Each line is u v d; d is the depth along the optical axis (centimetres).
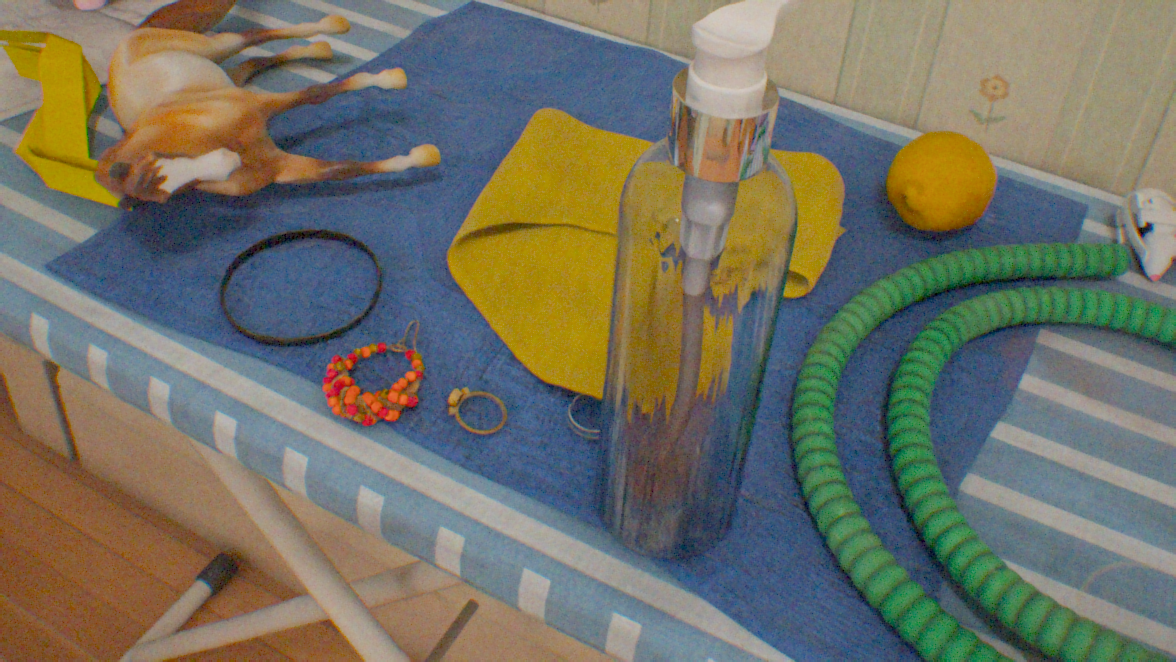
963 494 41.0
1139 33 58.5
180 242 49.0
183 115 48.1
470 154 56.7
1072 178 64.3
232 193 49.3
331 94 53.4
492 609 113.9
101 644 123.9
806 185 53.7
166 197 43.0
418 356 43.5
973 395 45.1
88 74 55.2
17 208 50.0
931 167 51.1
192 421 42.4
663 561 37.4
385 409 40.9
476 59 64.7
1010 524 40.0
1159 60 58.7
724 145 28.4
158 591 130.4
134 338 44.0
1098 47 59.9
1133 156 61.9
